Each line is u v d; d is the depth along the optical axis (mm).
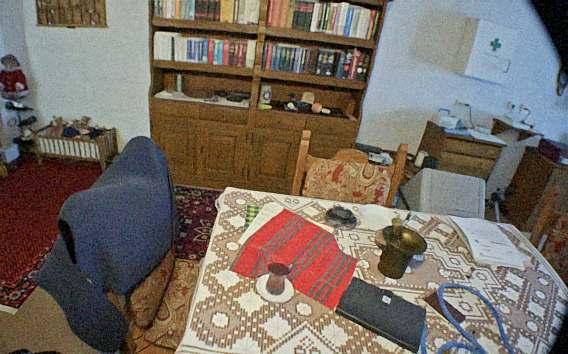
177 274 1244
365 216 1161
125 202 843
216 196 2754
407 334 724
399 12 2326
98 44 2719
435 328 767
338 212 1173
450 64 2458
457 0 2207
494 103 2553
